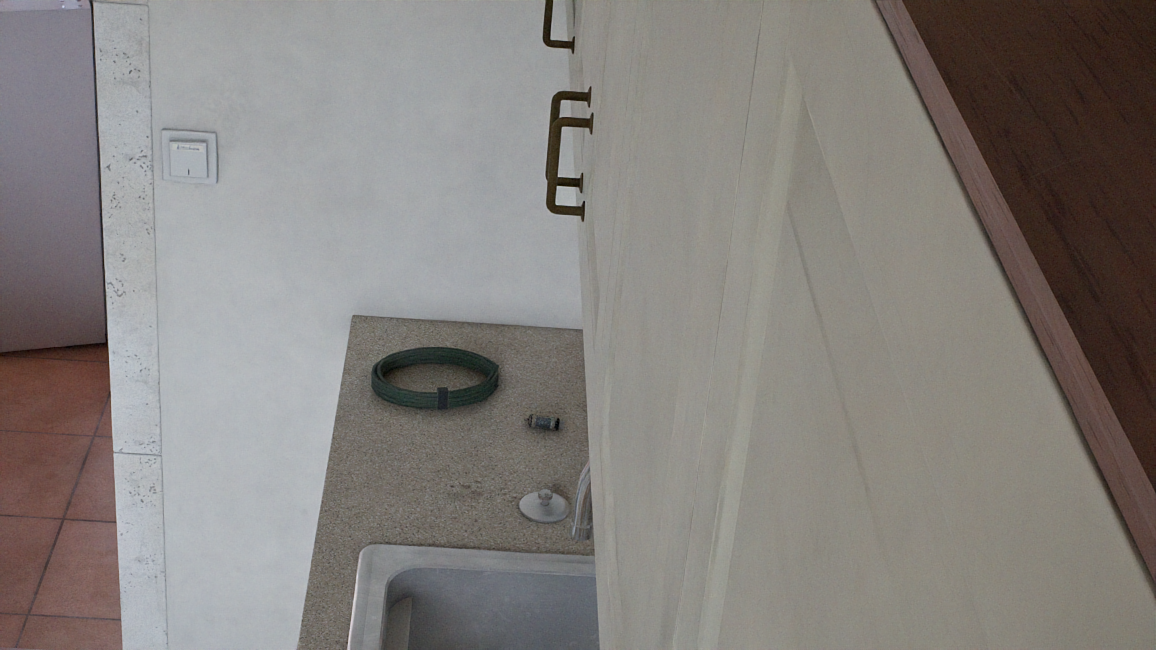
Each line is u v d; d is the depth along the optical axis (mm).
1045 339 368
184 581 3144
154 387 2952
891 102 526
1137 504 307
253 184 2787
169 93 2713
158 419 2982
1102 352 279
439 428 2635
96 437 4153
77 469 4040
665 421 1052
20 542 3798
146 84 2702
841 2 608
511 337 2877
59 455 4080
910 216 495
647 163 1255
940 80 378
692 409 925
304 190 2793
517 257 2856
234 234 2827
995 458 403
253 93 2715
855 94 576
